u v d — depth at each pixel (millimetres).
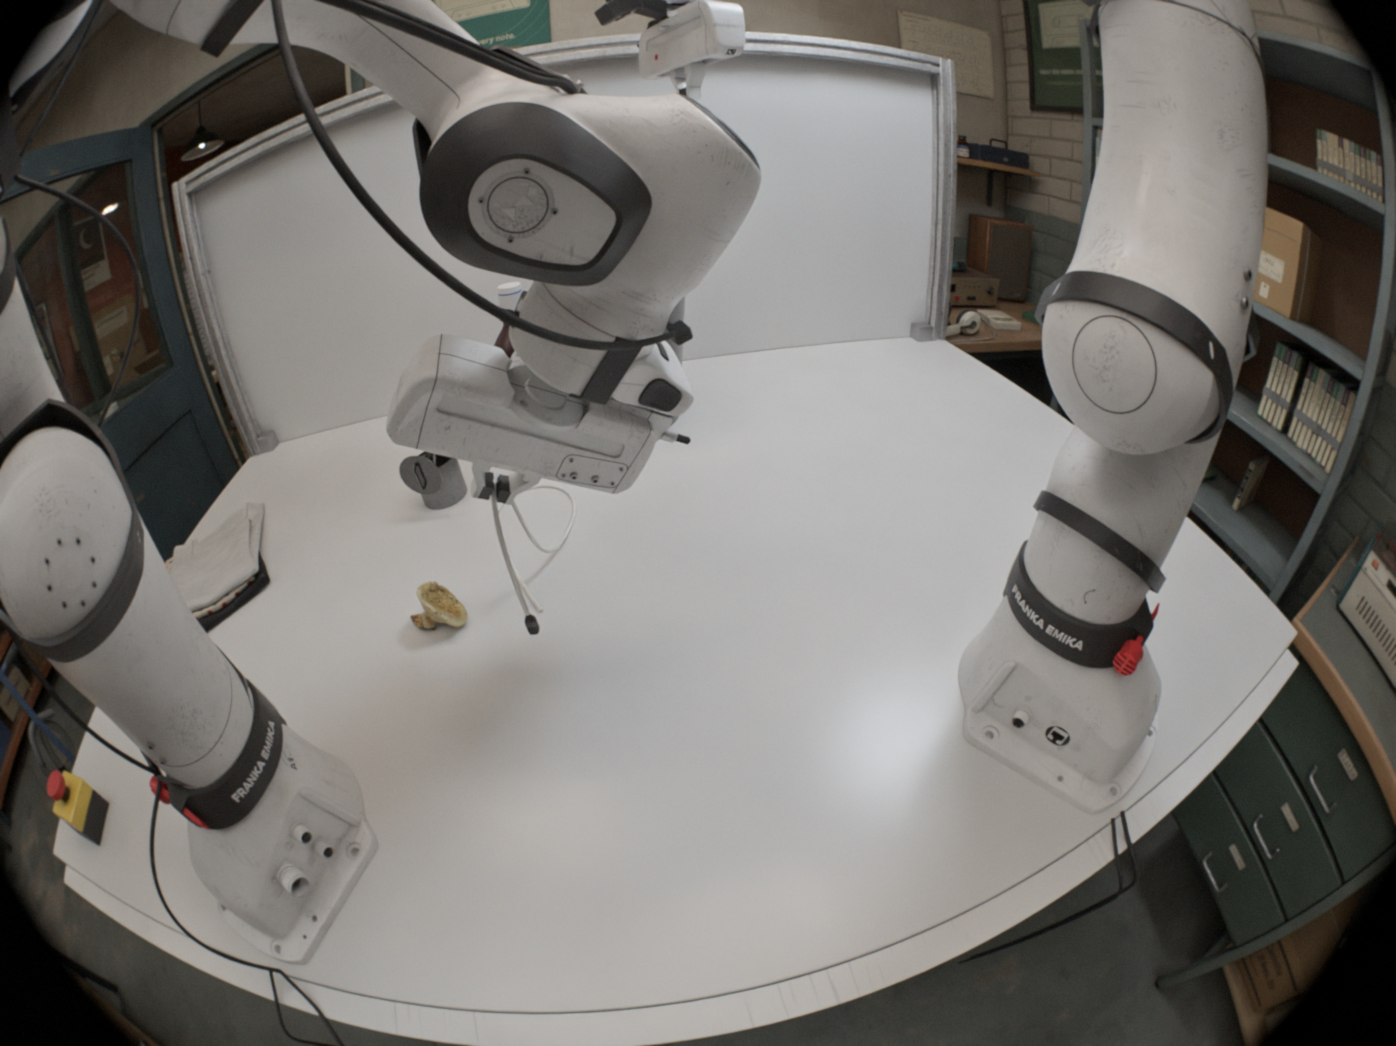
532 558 612
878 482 693
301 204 731
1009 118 1461
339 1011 175
